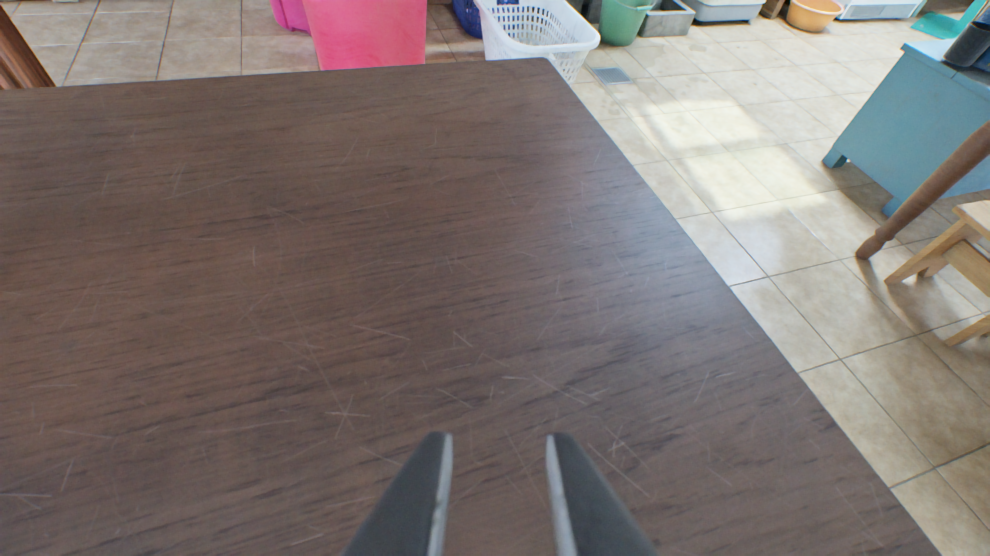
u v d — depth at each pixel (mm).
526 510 204
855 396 1171
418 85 421
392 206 317
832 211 1649
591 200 343
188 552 182
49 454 199
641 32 2425
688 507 211
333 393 229
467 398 234
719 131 1919
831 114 2112
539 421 230
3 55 1233
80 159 316
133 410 214
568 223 324
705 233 1506
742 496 217
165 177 313
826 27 2813
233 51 1936
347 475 205
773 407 248
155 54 1860
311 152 345
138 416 212
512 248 303
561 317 272
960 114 1411
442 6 2440
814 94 2222
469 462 214
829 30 2789
